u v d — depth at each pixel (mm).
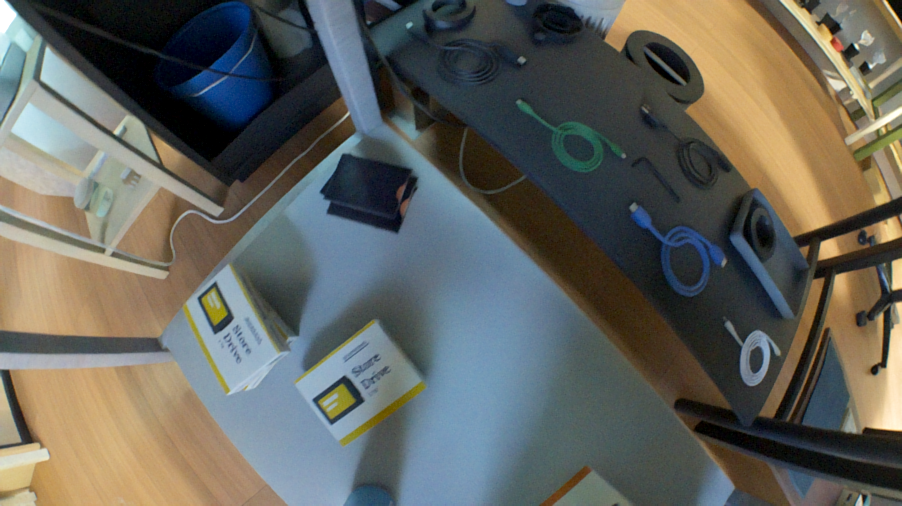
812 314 645
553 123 453
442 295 411
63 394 549
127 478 519
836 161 789
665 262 414
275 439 367
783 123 796
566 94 466
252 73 527
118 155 353
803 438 243
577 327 405
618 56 491
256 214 678
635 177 439
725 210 434
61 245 325
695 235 421
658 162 446
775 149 764
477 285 414
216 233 668
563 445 373
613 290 656
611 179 437
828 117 851
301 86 588
